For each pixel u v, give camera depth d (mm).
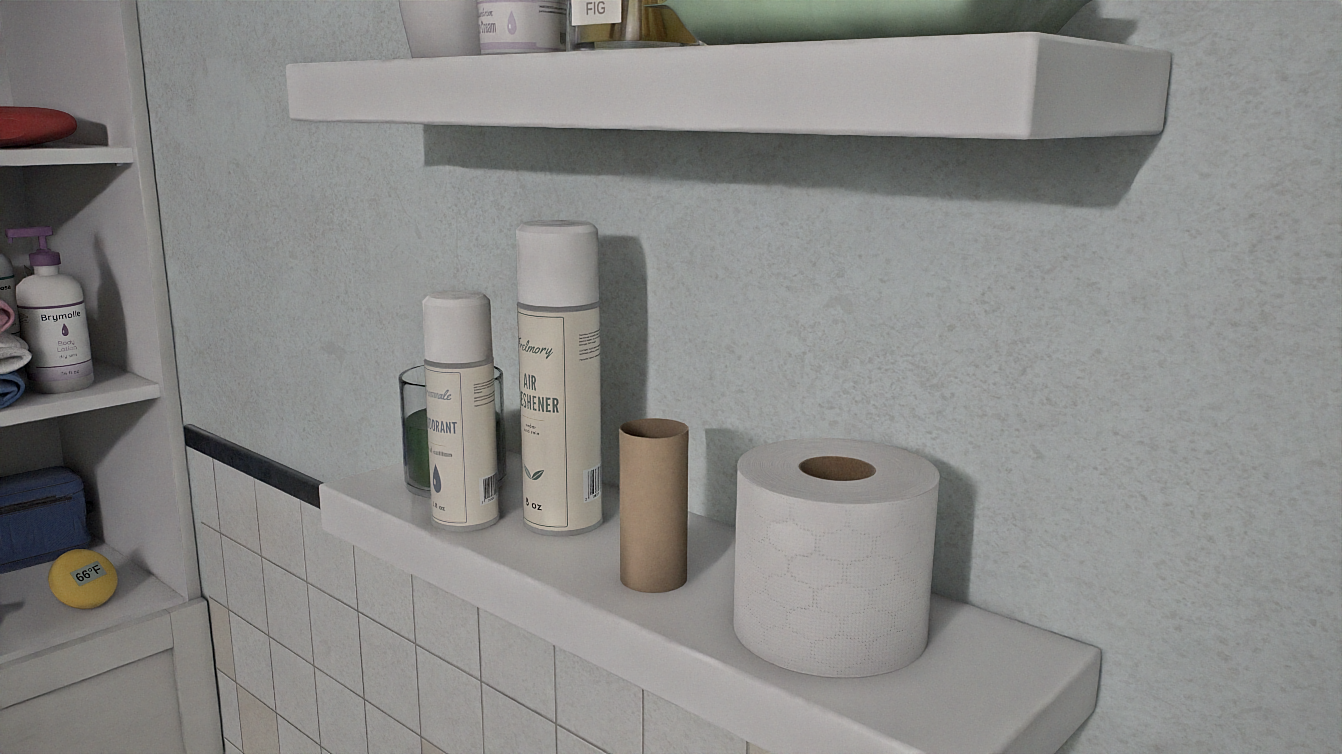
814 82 465
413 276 978
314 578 1213
